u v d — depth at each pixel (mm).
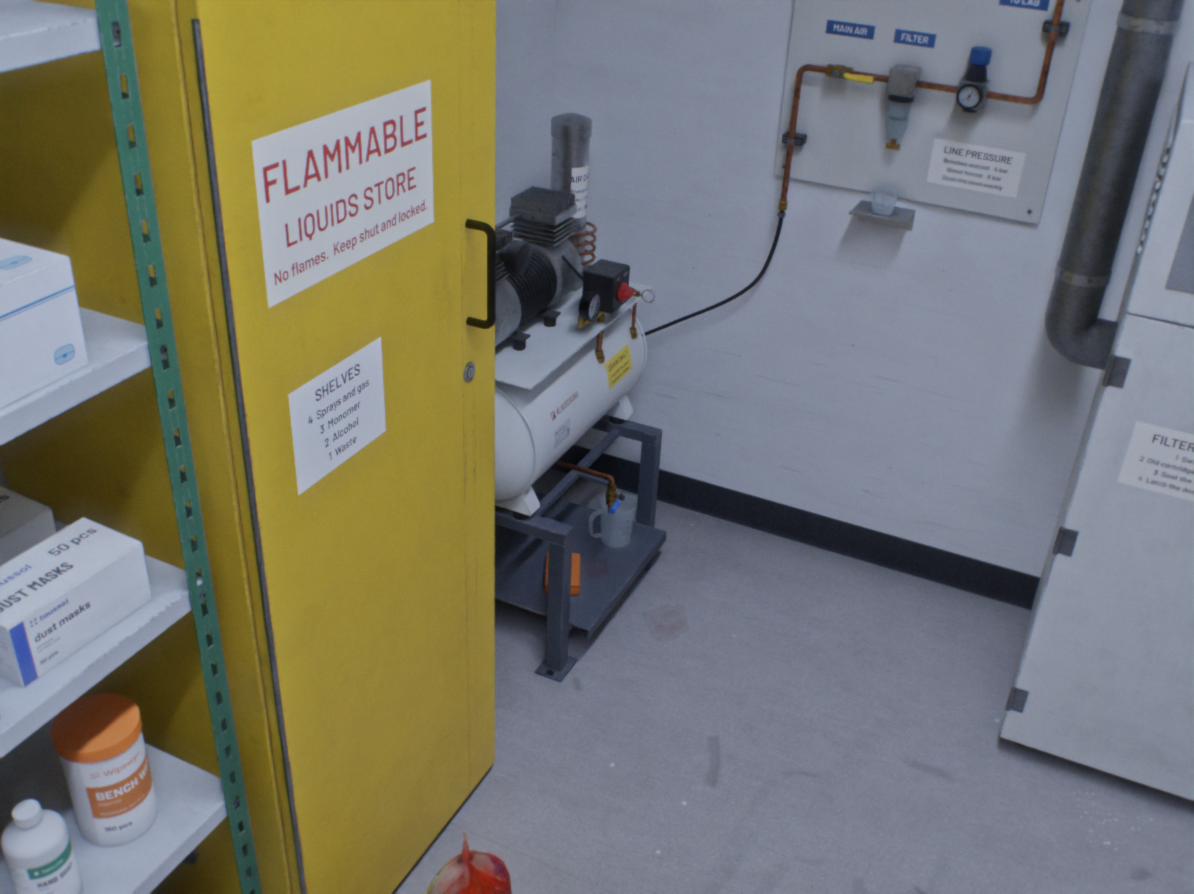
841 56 2582
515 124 2822
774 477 3174
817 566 3131
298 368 1458
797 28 2596
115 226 1339
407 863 2145
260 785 1738
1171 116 2243
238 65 1223
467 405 1895
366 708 1848
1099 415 2106
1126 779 2495
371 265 1544
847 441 3027
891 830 2347
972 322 2740
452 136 1643
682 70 2777
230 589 1551
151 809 1562
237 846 1667
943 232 2675
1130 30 2023
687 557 3140
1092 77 2393
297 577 1576
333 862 1880
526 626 2857
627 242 3051
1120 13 2038
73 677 1287
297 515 1538
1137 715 2342
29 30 1026
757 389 3076
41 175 1357
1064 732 2437
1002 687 2739
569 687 2674
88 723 1486
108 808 1501
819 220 2794
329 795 1811
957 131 2544
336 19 1347
